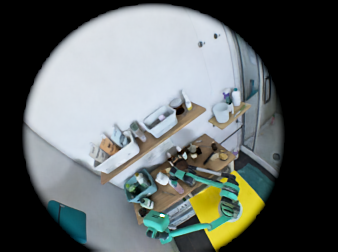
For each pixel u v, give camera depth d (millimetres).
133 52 598
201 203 749
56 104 586
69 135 699
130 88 692
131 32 542
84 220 492
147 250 792
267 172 1229
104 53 553
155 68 681
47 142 662
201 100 922
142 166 1069
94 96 643
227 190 380
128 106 744
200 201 761
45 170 539
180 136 1044
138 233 867
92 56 540
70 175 682
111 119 747
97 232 572
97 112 694
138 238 821
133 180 1053
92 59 548
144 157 1016
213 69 815
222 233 571
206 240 1117
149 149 719
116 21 491
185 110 797
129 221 884
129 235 767
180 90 813
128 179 1094
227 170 959
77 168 777
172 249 1098
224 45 741
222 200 376
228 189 377
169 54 665
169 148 1069
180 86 798
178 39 634
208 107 986
